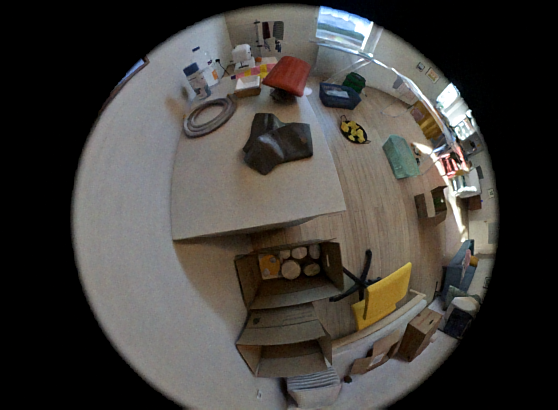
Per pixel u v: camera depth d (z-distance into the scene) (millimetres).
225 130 321
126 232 140
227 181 304
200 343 241
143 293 143
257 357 493
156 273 209
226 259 668
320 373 592
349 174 1297
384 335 734
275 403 284
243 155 311
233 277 696
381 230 1241
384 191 1284
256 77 307
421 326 525
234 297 629
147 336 85
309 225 1245
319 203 300
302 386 458
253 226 295
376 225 1246
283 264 1130
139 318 95
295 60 180
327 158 311
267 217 296
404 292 626
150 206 228
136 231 172
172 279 262
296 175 306
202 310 341
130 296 101
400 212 1261
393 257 1210
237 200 300
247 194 301
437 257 1192
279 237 1234
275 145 267
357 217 1253
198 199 300
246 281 805
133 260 146
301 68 203
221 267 589
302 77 230
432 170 1346
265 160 278
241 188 303
